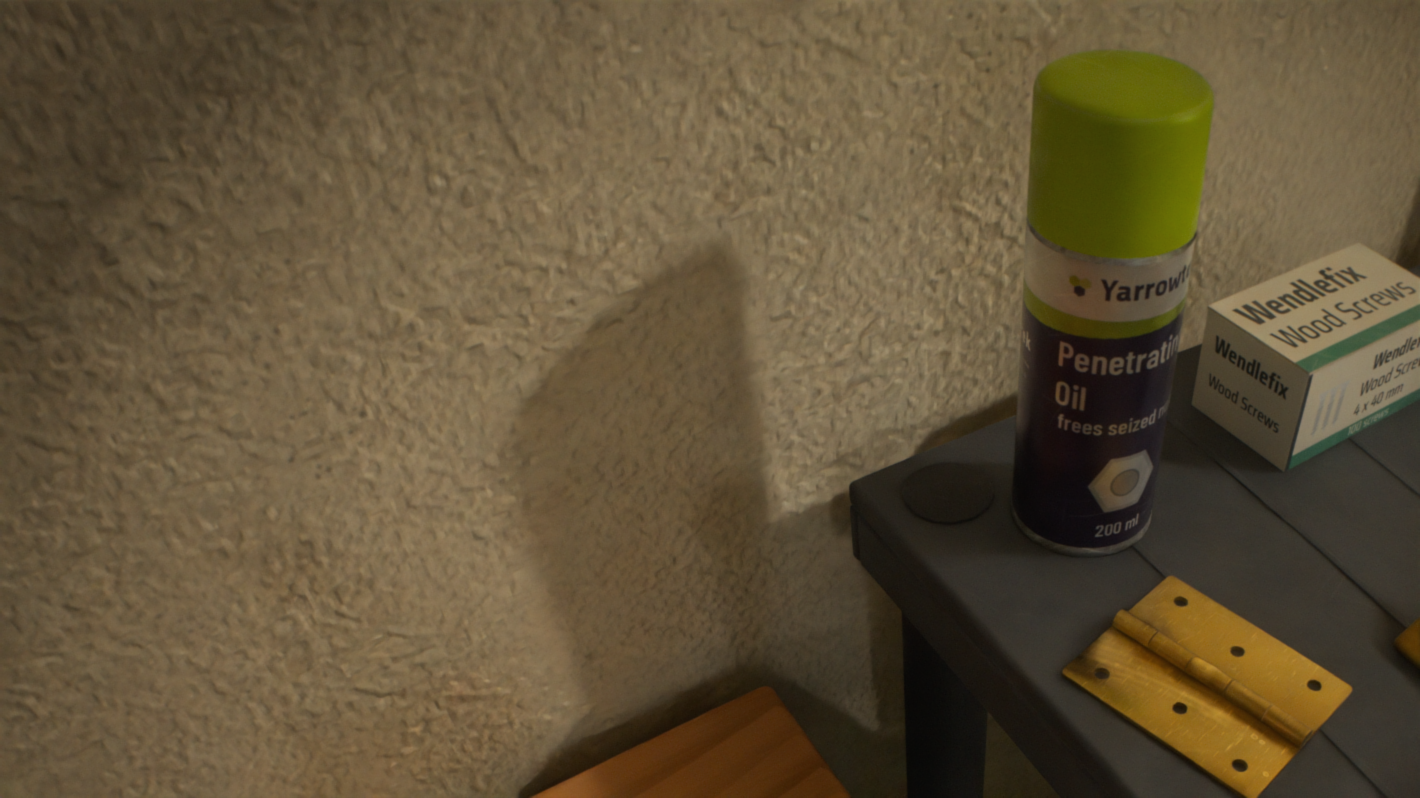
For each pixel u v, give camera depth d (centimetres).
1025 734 42.0
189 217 29.0
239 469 35.2
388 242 32.7
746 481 47.2
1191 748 37.8
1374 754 37.6
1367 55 46.4
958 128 39.9
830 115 37.1
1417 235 57.3
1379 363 43.8
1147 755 37.9
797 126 36.8
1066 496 40.9
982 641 41.6
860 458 49.5
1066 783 40.8
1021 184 43.1
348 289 33.1
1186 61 42.3
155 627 37.4
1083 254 33.4
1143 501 41.8
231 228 29.9
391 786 48.7
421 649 44.5
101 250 28.3
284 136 28.9
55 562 33.7
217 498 35.5
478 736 49.4
